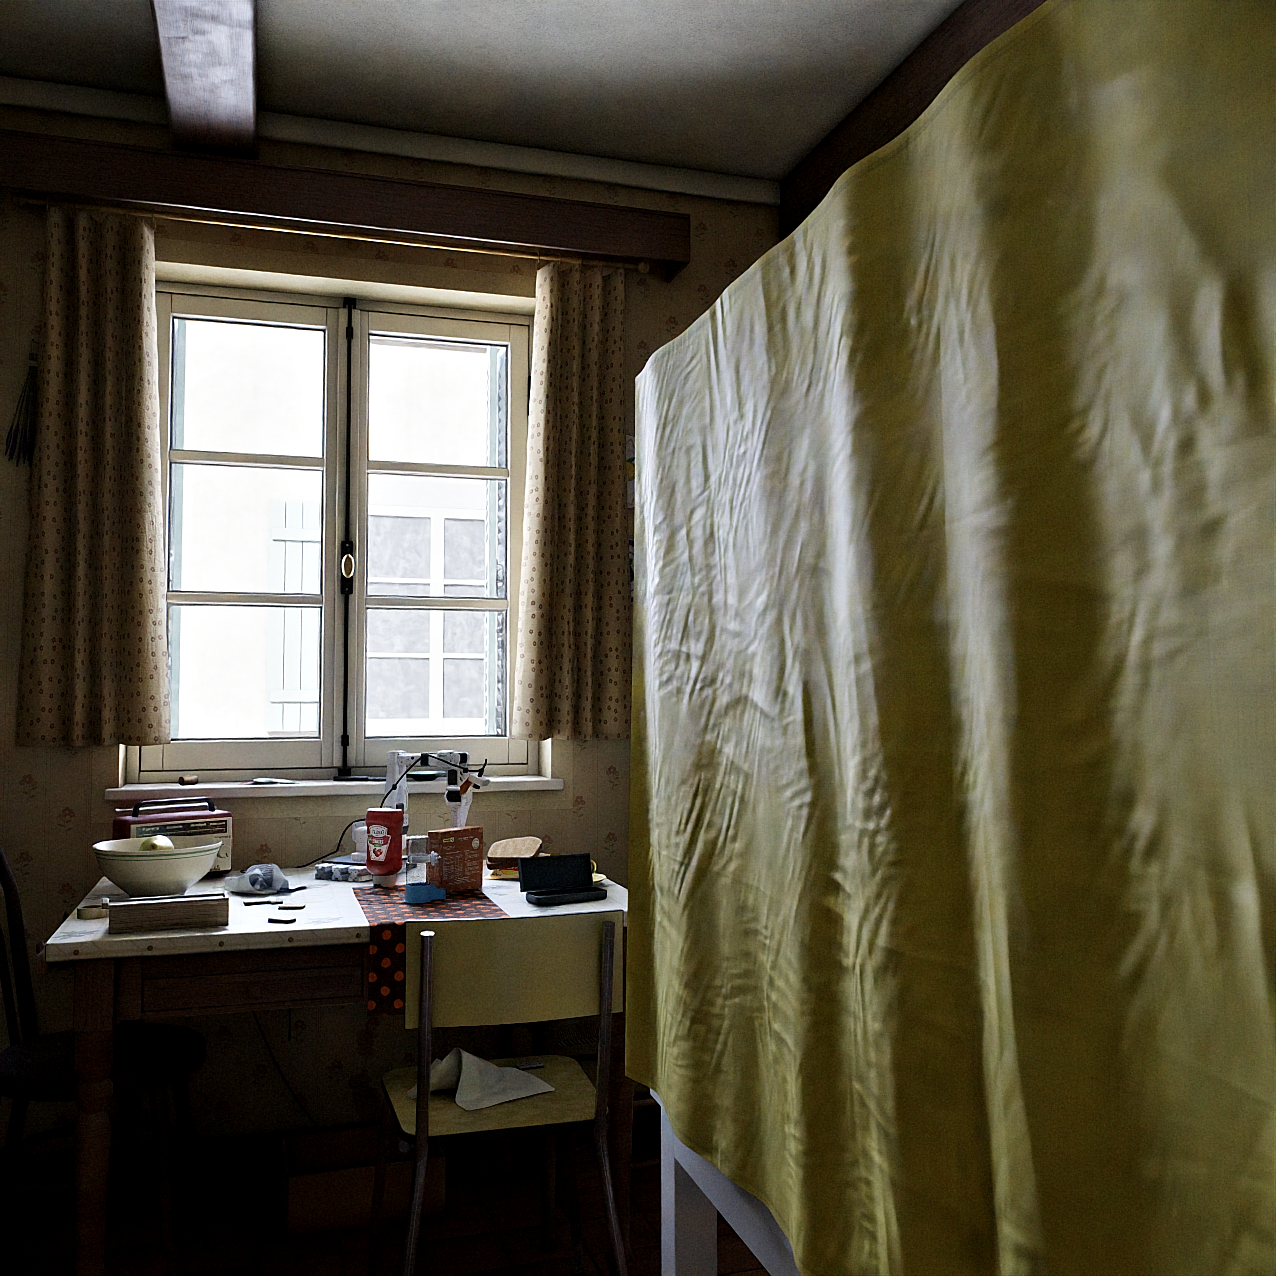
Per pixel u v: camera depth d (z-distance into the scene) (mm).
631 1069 1342
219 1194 2825
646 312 3320
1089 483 606
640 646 1367
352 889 2589
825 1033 876
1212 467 511
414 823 3063
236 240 3005
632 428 3291
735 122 3093
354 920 2232
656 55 2768
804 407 931
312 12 2592
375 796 3038
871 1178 800
